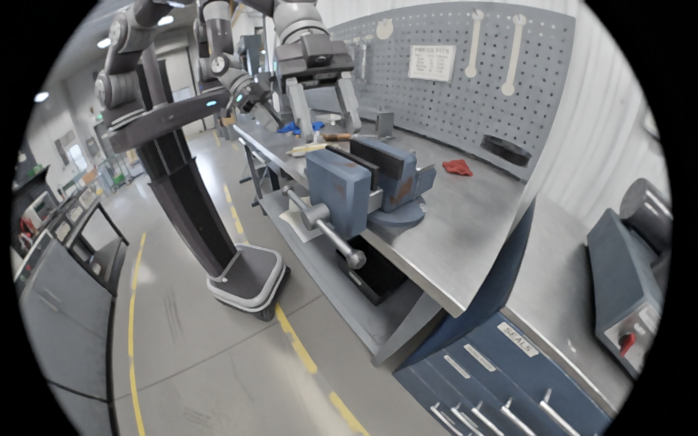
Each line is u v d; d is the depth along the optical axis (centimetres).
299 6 14.2
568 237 29.9
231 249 104.4
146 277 117.9
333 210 25.8
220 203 199.5
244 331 97.9
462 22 36.5
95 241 146.8
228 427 56.0
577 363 10.7
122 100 22.1
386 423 63.0
